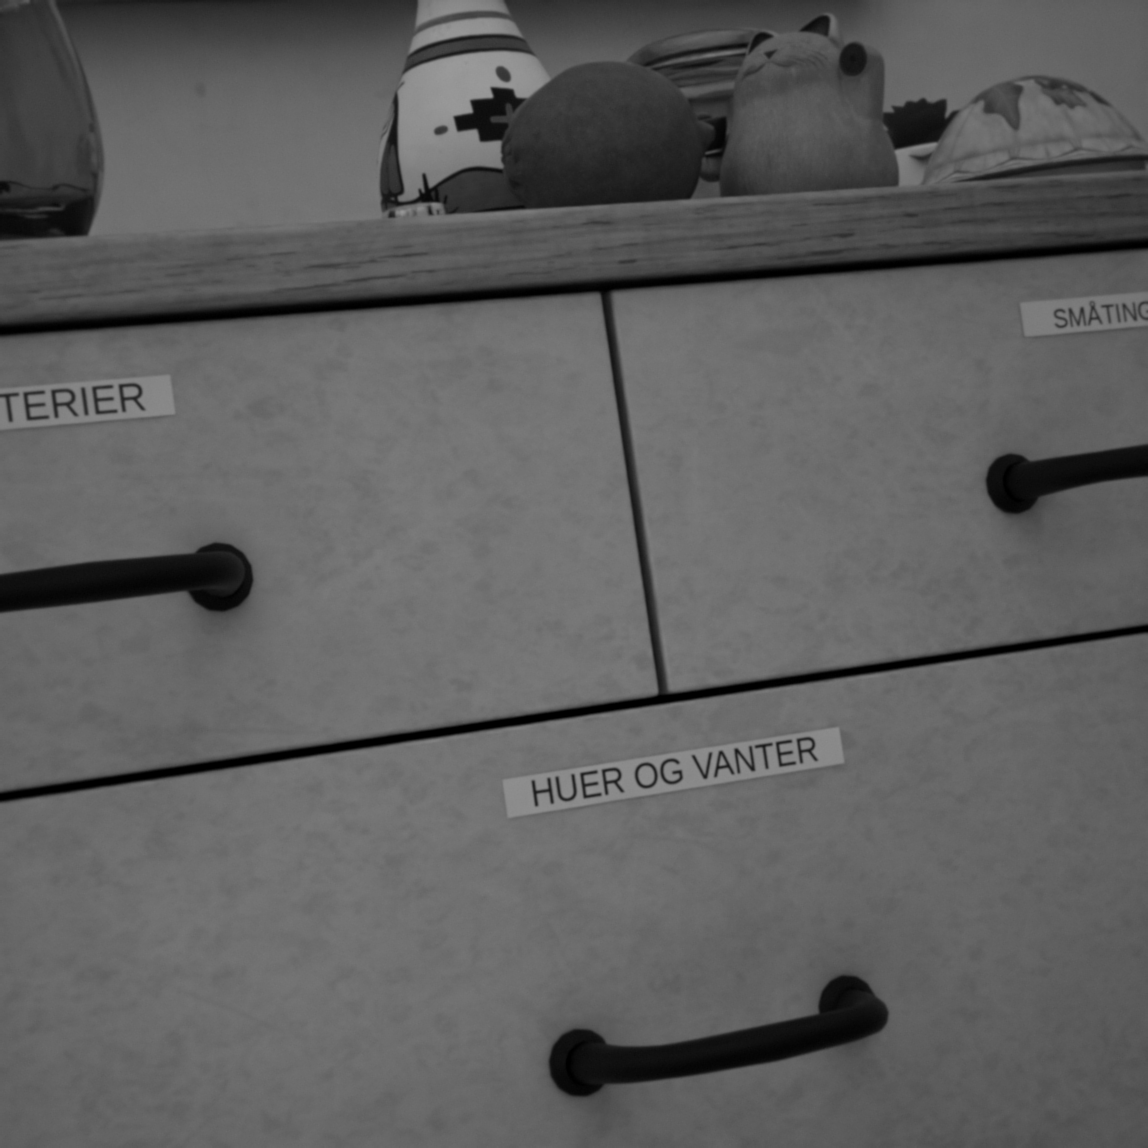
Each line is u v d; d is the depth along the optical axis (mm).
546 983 826
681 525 861
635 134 896
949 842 889
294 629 805
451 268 831
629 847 842
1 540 772
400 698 816
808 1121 857
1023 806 902
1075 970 904
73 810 772
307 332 816
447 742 821
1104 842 913
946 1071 880
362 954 803
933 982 881
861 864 875
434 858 815
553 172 900
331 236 816
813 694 874
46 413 780
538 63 1006
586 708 1215
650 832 845
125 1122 769
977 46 1378
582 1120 826
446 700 822
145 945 777
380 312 826
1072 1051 900
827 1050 863
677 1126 839
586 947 833
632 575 852
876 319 898
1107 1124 902
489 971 819
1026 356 921
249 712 797
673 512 860
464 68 987
